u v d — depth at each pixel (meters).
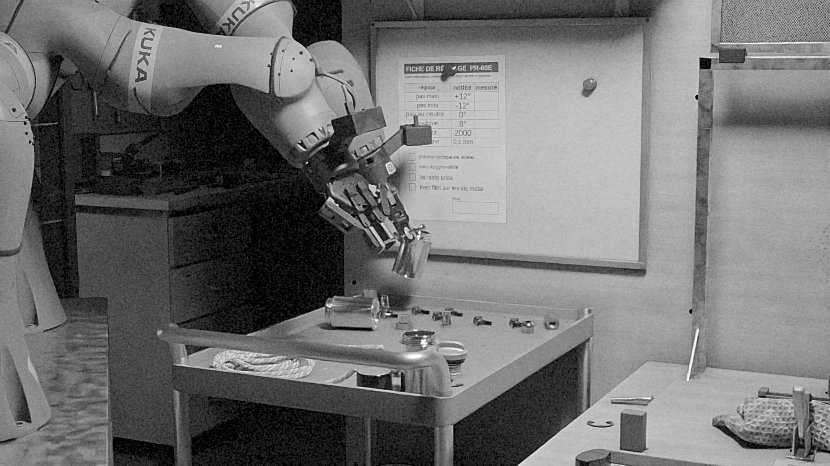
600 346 2.204
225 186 4.012
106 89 1.863
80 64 1.852
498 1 2.208
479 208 2.261
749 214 2.062
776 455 1.587
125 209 3.830
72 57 1.849
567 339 2.034
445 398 1.623
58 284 3.814
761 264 2.064
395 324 2.171
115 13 1.879
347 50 2.155
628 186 2.136
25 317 2.067
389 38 2.298
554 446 1.685
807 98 1.999
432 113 2.279
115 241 3.863
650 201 2.132
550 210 2.203
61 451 1.440
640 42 2.096
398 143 2.180
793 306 2.049
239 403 4.142
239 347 1.678
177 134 4.887
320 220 5.214
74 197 3.770
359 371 1.733
